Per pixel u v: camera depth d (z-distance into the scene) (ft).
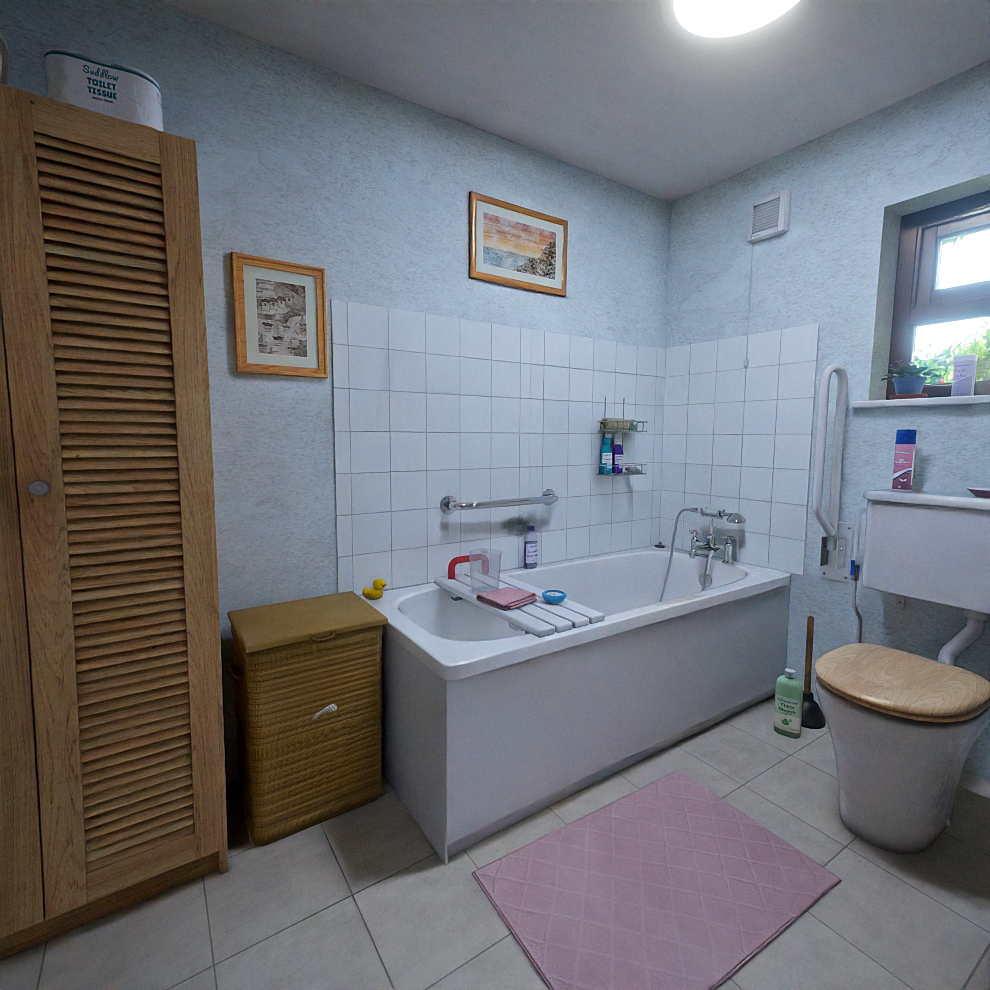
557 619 5.310
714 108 6.363
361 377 6.150
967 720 4.530
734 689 6.911
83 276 3.675
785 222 7.268
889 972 3.774
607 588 8.405
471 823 4.693
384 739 5.716
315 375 5.818
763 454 7.741
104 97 4.099
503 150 6.998
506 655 4.712
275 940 3.950
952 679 4.936
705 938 3.956
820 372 7.074
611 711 5.612
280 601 5.869
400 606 6.094
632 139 7.005
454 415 6.878
